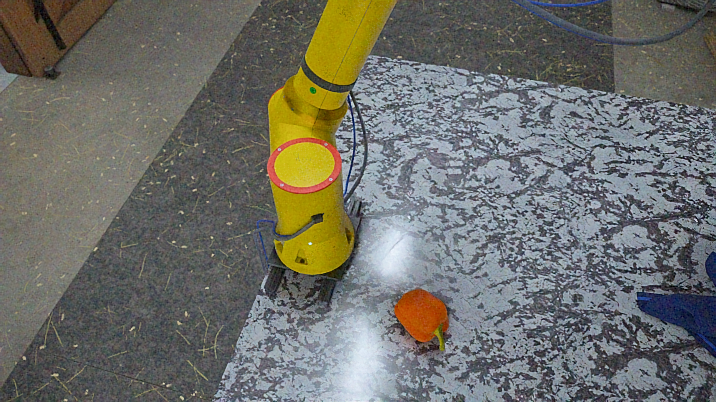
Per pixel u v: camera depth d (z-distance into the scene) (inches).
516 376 34.38
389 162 45.85
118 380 65.16
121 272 74.52
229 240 77.53
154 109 94.92
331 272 38.12
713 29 106.93
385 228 41.65
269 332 36.52
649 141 46.89
